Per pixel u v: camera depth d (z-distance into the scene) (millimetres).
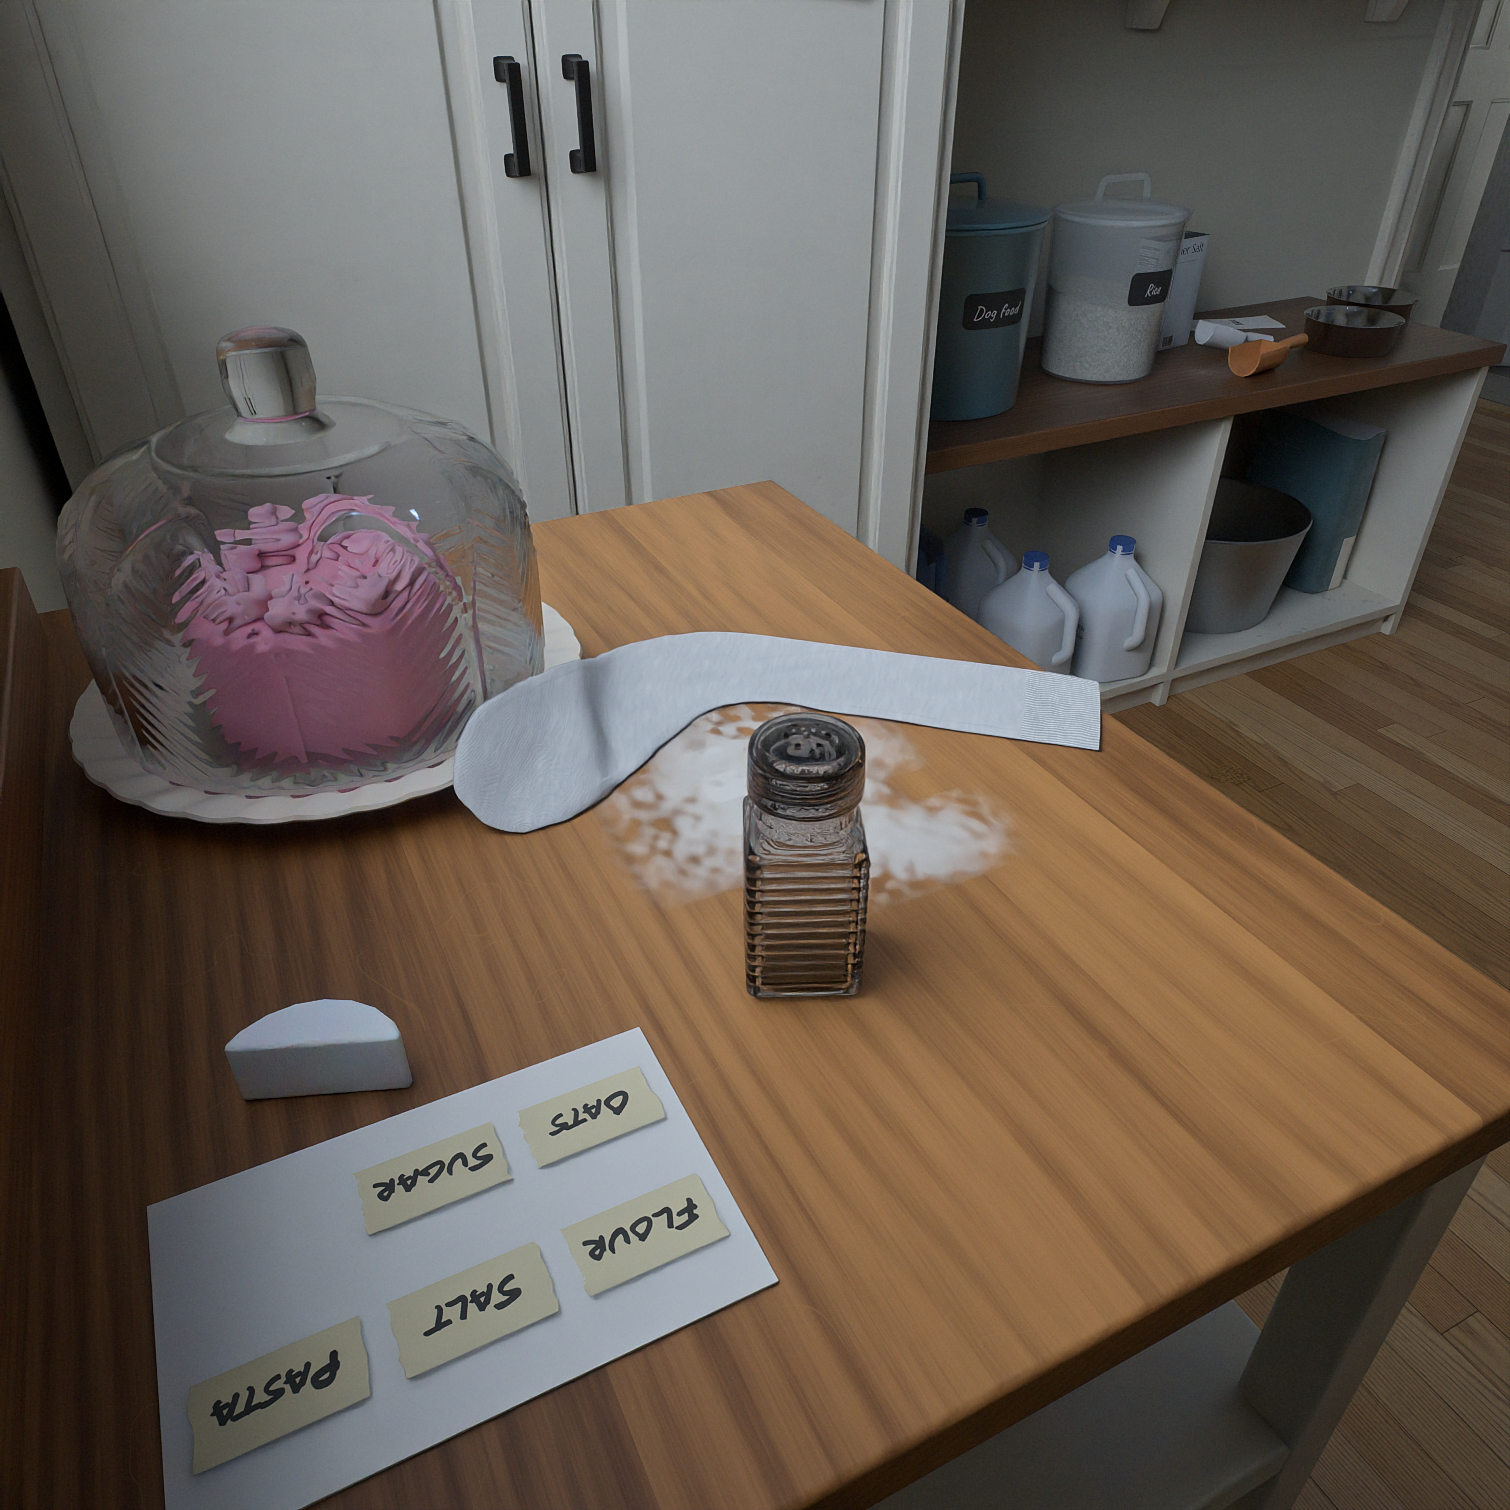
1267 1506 528
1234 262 2279
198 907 432
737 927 421
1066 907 430
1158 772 503
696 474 1303
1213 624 2252
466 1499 263
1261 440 2422
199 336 1014
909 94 1191
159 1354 289
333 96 970
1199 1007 387
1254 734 2104
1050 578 1994
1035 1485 485
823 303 1267
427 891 439
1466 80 3919
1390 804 1922
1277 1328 483
